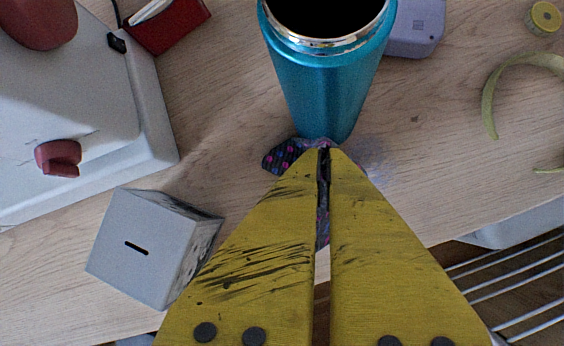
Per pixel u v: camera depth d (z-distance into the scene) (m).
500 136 0.361
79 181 0.351
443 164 0.367
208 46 0.428
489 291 0.728
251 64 0.416
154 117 0.371
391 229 0.087
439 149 0.370
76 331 0.401
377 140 0.381
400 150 0.376
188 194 0.404
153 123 0.363
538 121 0.357
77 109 0.241
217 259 0.080
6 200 0.362
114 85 0.303
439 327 0.059
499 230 0.583
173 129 0.419
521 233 0.577
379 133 0.382
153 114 0.371
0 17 0.170
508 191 0.352
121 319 0.394
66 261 0.416
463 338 0.056
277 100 0.405
